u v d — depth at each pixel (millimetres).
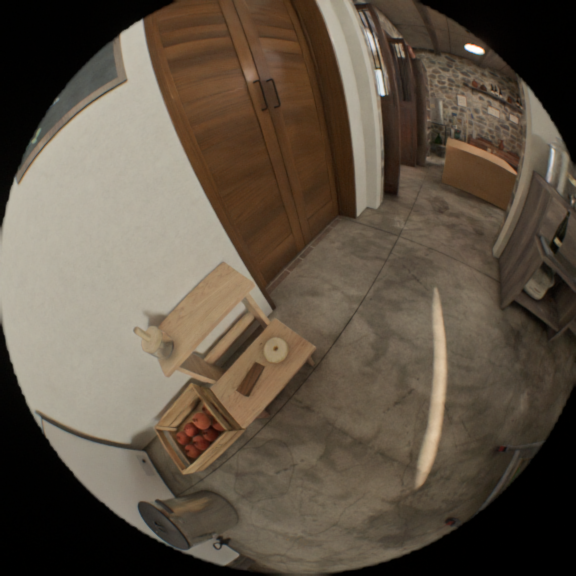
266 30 298
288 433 605
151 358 528
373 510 242
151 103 224
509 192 937
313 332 912
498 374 434
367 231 1316
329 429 588
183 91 342
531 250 379
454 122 1827
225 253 664
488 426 292
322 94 775
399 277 996
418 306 849
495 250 843
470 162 1181
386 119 1060
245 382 554
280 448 560
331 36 380
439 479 239
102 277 323
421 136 1726
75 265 236
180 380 676
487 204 1251
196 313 502
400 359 710
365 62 554
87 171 183
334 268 1154
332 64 562
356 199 1321
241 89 494
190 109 412
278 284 1170
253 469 491
